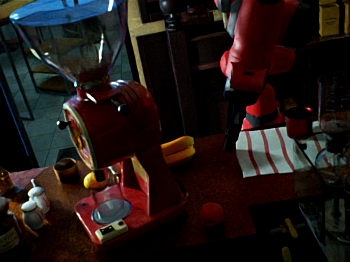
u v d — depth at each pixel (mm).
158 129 1097
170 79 2772
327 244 1063
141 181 1245
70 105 1059
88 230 1169
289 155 1375
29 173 1544
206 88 2436
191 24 2322
